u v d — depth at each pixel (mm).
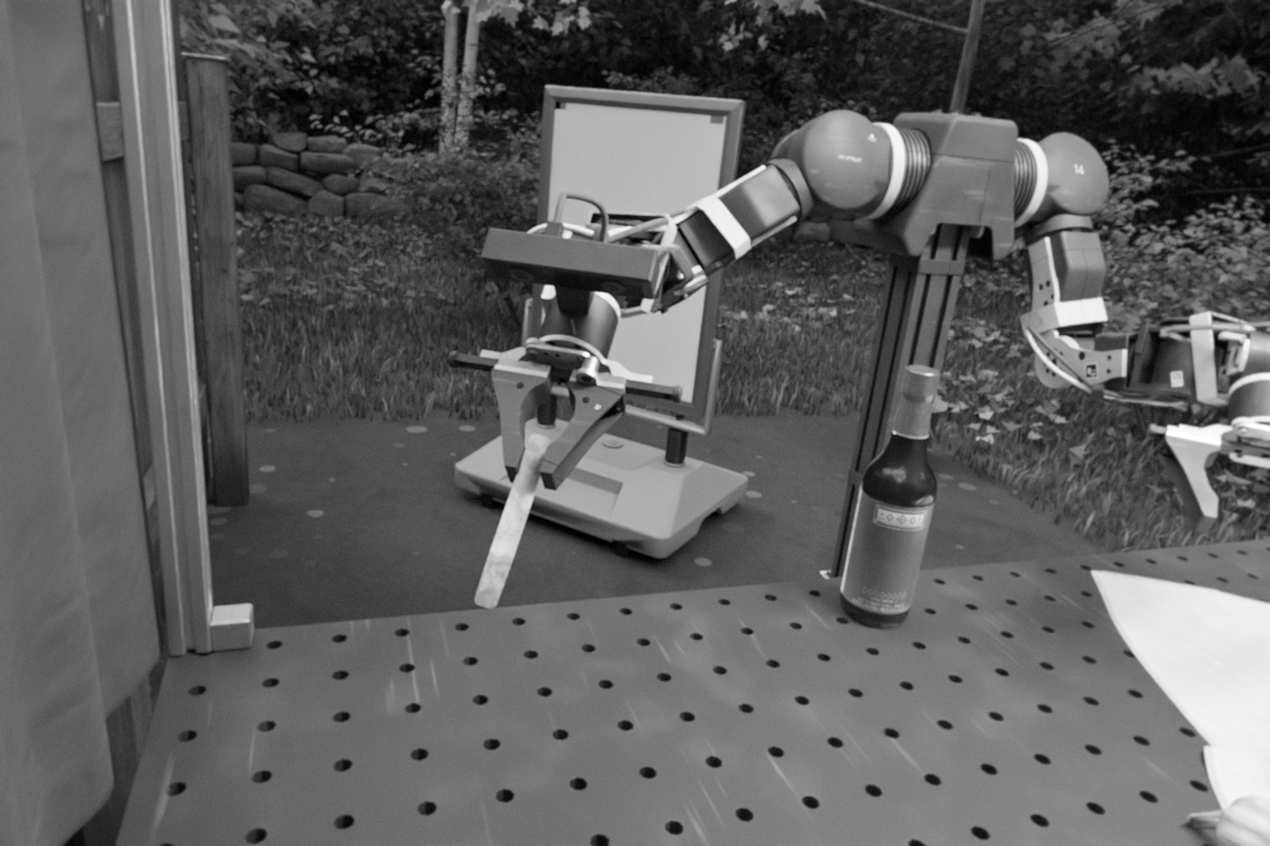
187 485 645
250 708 638
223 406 2496
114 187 1657
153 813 538
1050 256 1008
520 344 4654
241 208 8693
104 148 1434
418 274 6336
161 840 519
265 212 8412
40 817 482
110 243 588
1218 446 744
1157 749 694
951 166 937
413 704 662
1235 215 3675
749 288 7289
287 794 563
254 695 652
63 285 518
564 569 2429
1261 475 3725
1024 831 594
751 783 613
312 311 4999
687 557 2569
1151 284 3232
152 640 668
